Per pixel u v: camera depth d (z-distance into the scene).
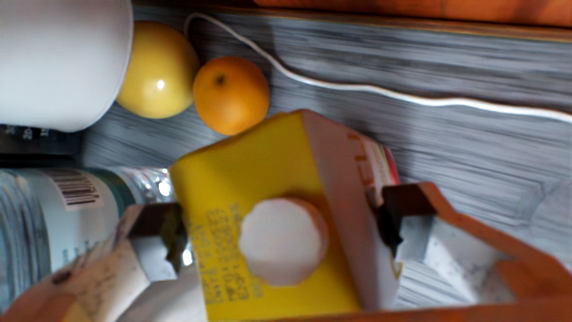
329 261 0.078
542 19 0.192
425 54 0.240
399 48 0.248
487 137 0.223
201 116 0.264
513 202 0.216
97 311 0.075
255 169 0.085
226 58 0.256
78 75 0.186
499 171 0.220
